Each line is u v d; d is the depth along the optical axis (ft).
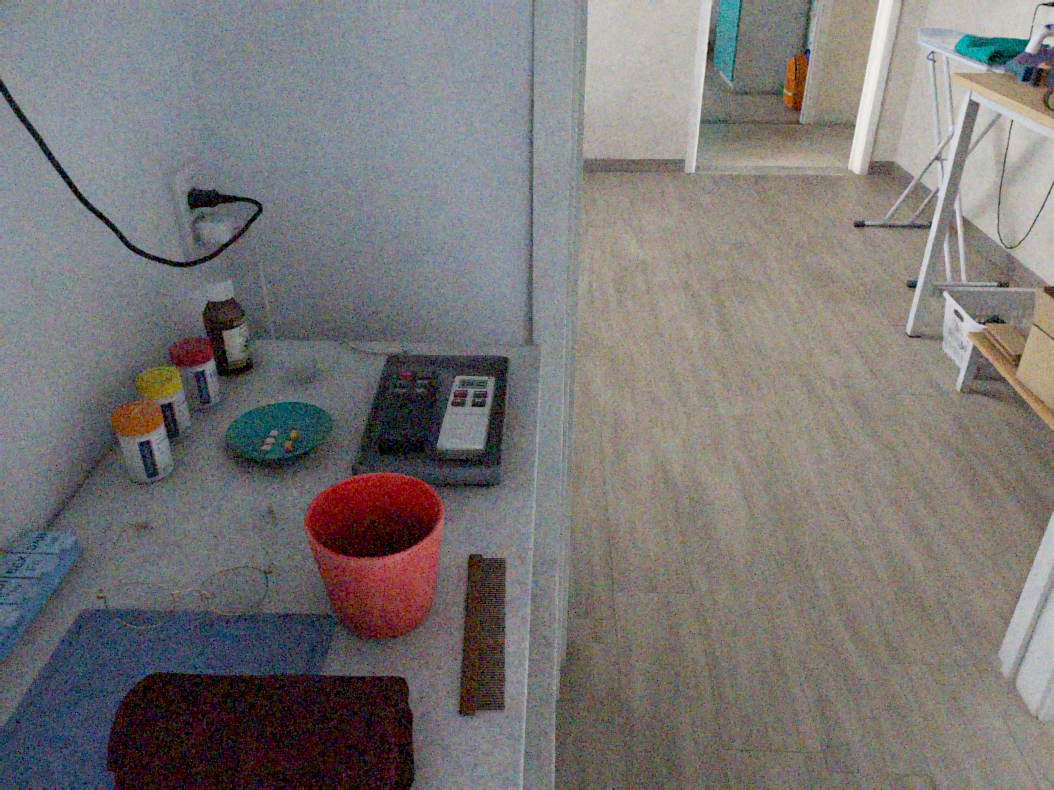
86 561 2.470
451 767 1.885
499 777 1.863
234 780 1.681
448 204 3.879
